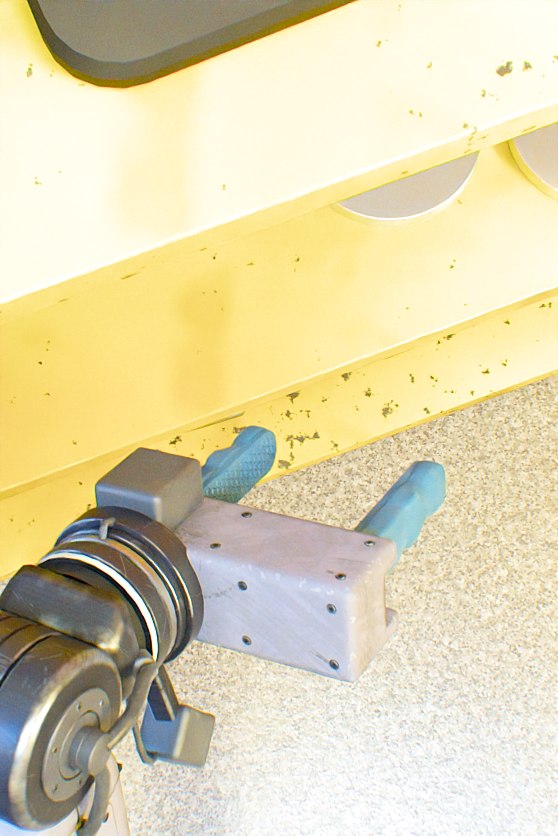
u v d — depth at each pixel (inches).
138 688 23.13
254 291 42.64
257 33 26.77
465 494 62.13
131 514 25.10
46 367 42.31
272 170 26.77
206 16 26.42
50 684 21.66
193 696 60.80
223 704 60.73
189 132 26.91
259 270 42.75
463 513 61.99
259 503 62.16
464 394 57.27
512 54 27.11
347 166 26.77
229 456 28.44
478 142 27.50
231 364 42.27
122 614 23.64
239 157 26.82
